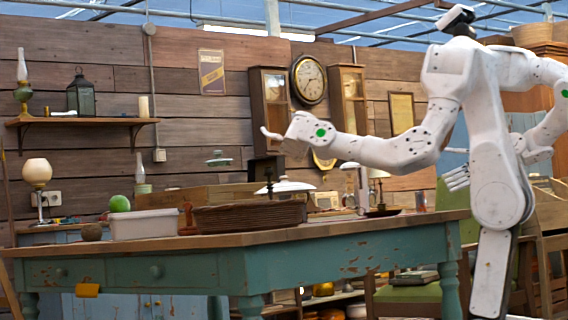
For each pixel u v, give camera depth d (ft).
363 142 8.193
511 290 14.873
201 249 8.003
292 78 21.044
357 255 8.531
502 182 8.498
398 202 23.618
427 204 24.465
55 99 16.937
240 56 20.305
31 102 16.576
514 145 9.680
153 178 18.322
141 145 18.208
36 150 16.556
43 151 16.650
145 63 18.469
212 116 19.570
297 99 21.195
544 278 15.431
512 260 8.807
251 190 11.357
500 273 8.666
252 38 20.616
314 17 32.259
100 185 17.433
